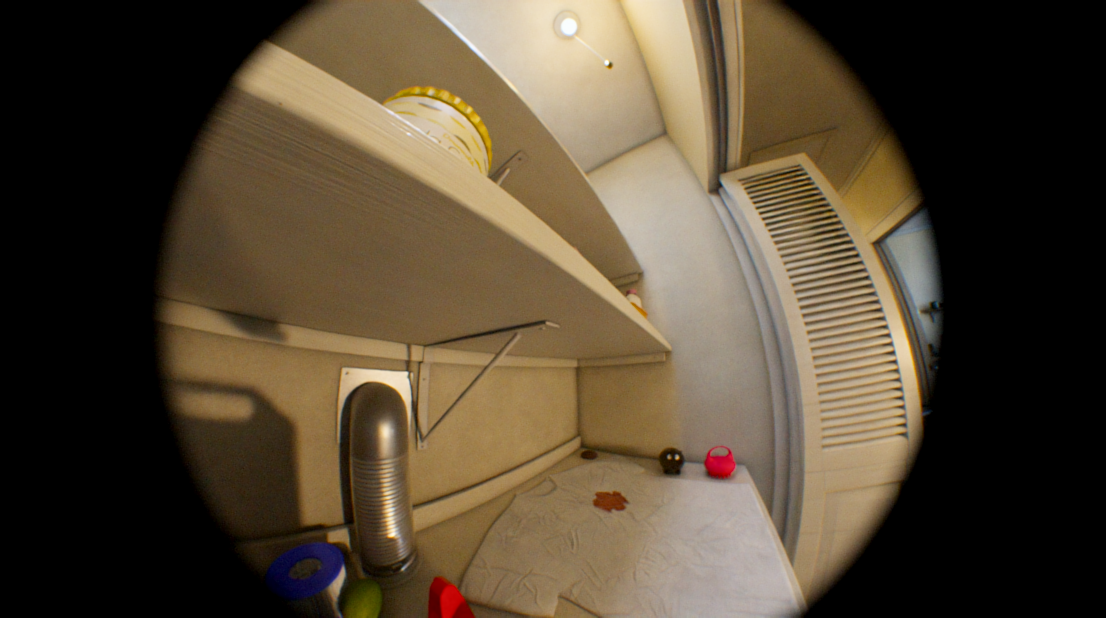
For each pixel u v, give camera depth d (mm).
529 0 330
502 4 338
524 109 254
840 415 239
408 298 127
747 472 389
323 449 219
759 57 344
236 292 84
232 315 137
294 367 216
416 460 347
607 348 478
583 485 509
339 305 135
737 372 535
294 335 214
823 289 326
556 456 692
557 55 544
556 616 135
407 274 93
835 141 490
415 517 285
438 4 298
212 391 103
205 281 57
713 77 279
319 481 195
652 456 645
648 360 739
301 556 93
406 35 119
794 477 298
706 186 663
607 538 286
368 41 109
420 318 181
